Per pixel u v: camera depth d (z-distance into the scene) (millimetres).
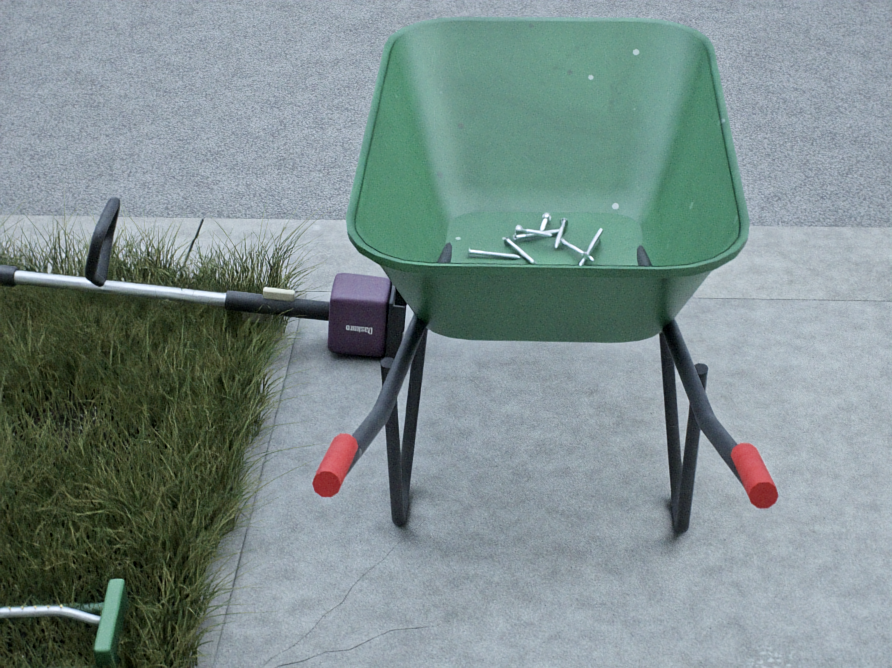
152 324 2887
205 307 2935
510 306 2199
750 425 2698
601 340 2289
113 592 2274
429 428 2708
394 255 2334
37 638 2296
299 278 3123
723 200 2272
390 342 2856
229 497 2501
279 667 2243
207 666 2241
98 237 2734
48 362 2768
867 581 2370
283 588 2380
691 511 2512
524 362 2870
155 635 2269
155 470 2573
